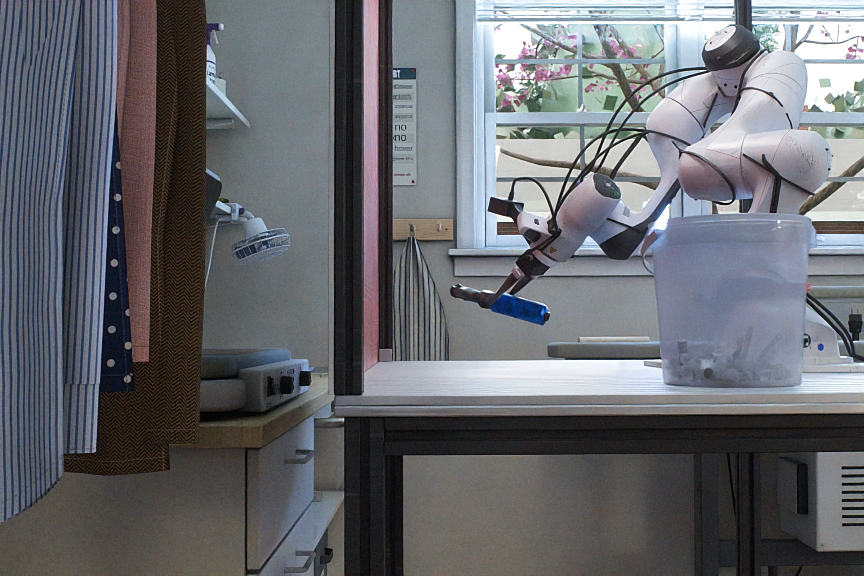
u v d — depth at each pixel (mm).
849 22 3080
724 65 1734
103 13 751
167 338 984
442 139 3074
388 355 1929
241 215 2791
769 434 982
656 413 963
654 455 3018
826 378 1237
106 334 816
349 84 982
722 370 1067
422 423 970
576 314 3042
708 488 2576
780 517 2730
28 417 728
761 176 1490
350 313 971
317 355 3047
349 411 960
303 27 3098
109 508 1362
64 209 749
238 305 3058
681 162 1586
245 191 3075
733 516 3005
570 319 3041
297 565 1710
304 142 3080
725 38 1731
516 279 1856
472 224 3050
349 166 978
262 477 1384
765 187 1485
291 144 3080
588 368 1582
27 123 742
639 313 3039
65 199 750
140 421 976
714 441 972
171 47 1000
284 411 1563
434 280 3053
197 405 989
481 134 3139
